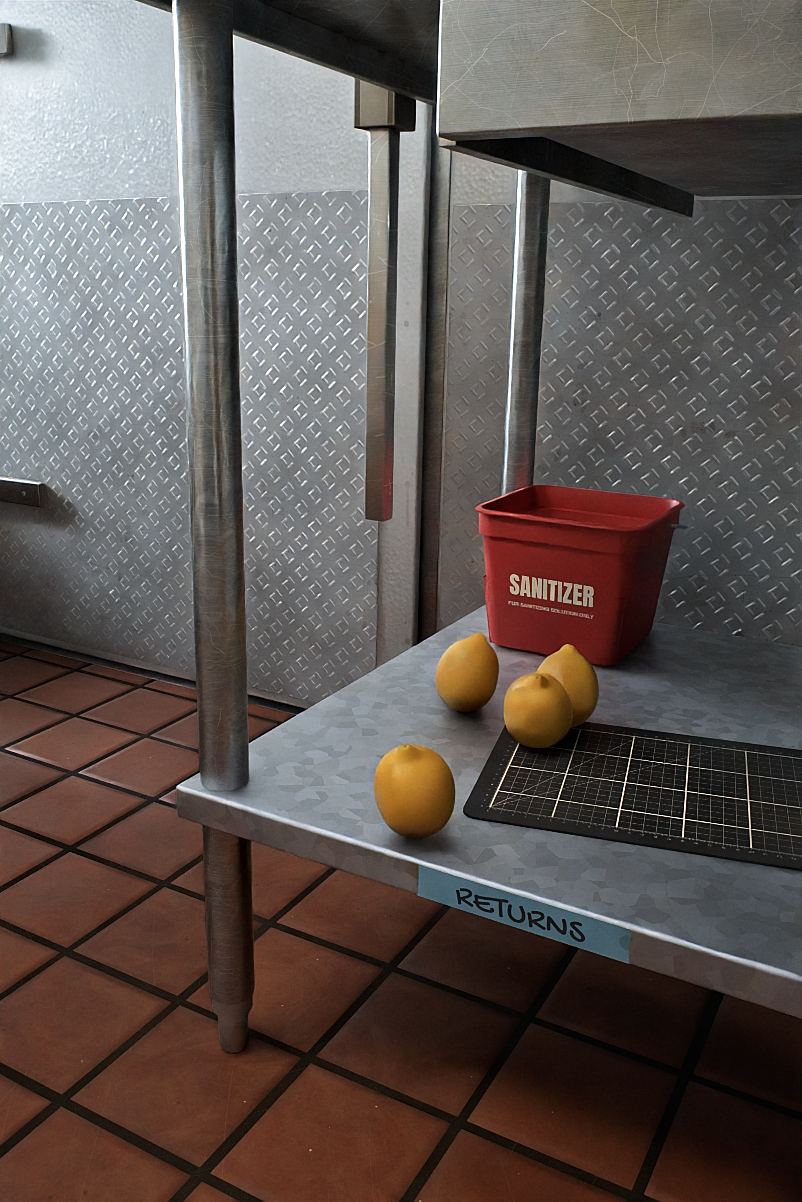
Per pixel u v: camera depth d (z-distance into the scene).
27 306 1.752
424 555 1.522
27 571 1.917
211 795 0.837
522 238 1.224
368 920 1.136
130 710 1.688
